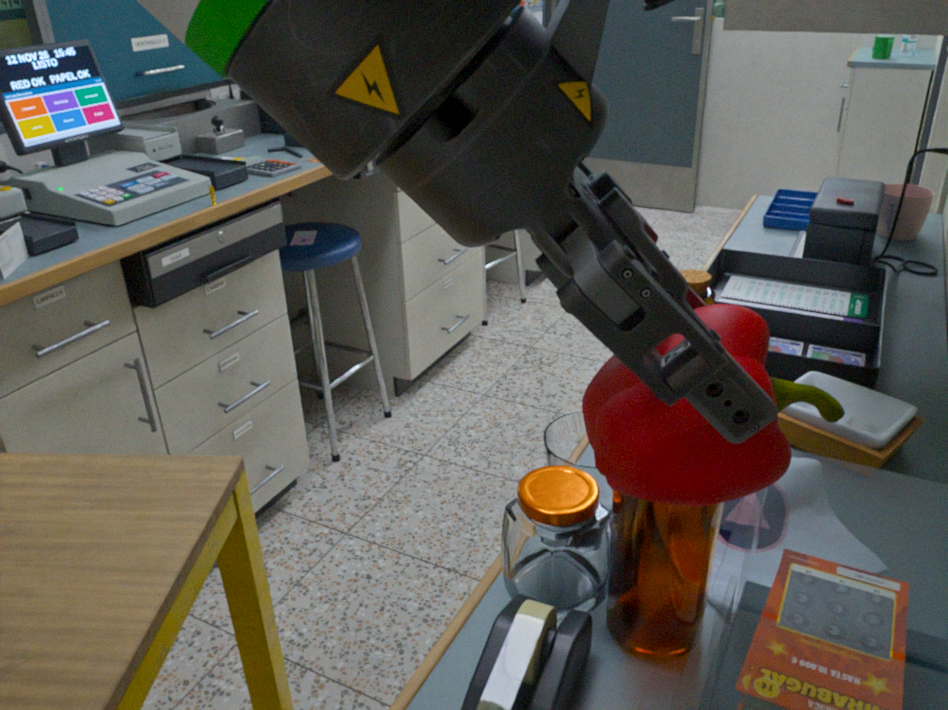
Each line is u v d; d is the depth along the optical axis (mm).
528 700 521
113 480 752
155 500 722
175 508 711
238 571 810
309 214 2532
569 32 256
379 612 1815
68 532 684
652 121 4334
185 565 650
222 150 2086
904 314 1074
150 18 2078
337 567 1952
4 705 523
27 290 1300
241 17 222
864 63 3380
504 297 3443
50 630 583
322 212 2503
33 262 1363
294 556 1992
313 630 1771
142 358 1604
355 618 1800
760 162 4324
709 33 4000
